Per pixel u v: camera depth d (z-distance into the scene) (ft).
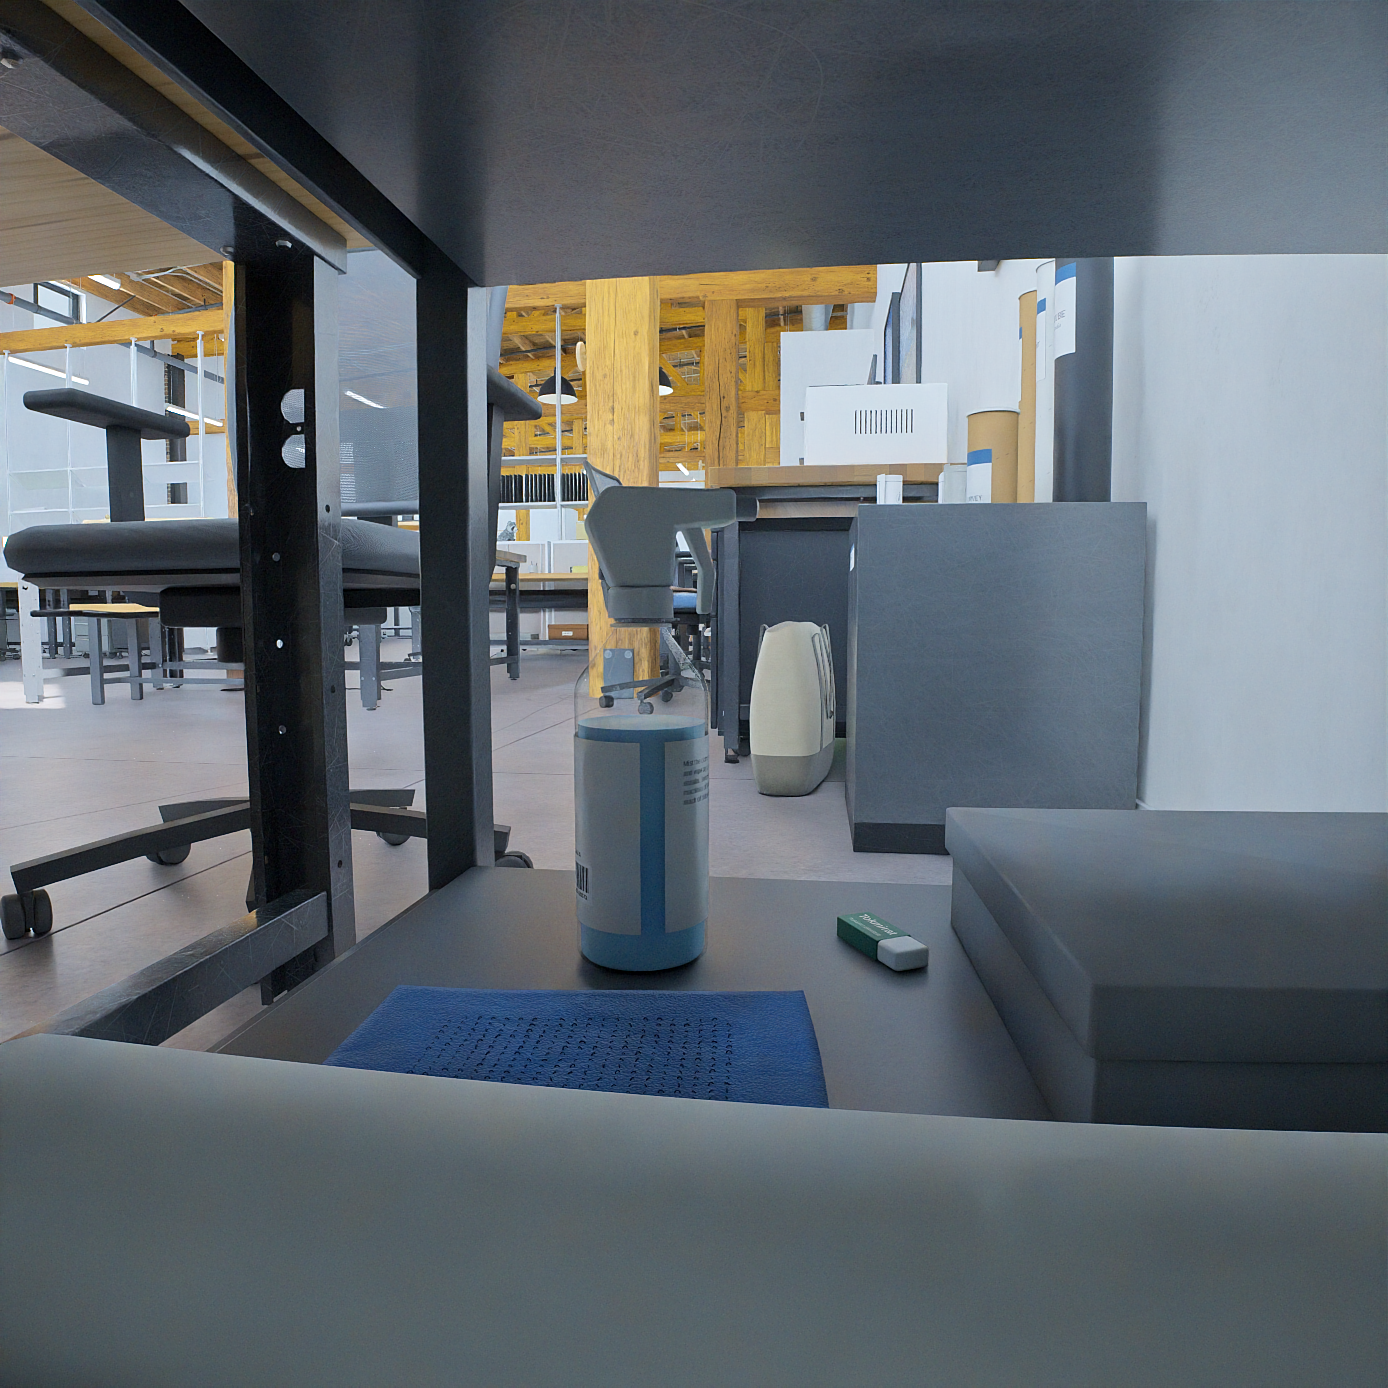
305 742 2.505
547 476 28.100
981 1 1.070
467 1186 0.542
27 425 36.712
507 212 1.680
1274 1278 0.460
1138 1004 0.867
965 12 1.092
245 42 1.137
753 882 1.996
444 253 2.004
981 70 1.217
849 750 5.388
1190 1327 0.450
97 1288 0.522
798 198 1.626
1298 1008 0.850
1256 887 1.178
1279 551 3.148
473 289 2.043
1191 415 3.919
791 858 4.548
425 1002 1.325
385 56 1.182
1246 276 3.363
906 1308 0.472
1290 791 3.056
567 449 81.709
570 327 42.183
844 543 7.465
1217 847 1.389
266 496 2.461
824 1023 1.295
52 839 4.824
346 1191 0.543
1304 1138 0.560
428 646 2.088
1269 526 3.221
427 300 2.019
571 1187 0.537
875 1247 0.496
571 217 1.706
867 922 1.615
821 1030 1.273
